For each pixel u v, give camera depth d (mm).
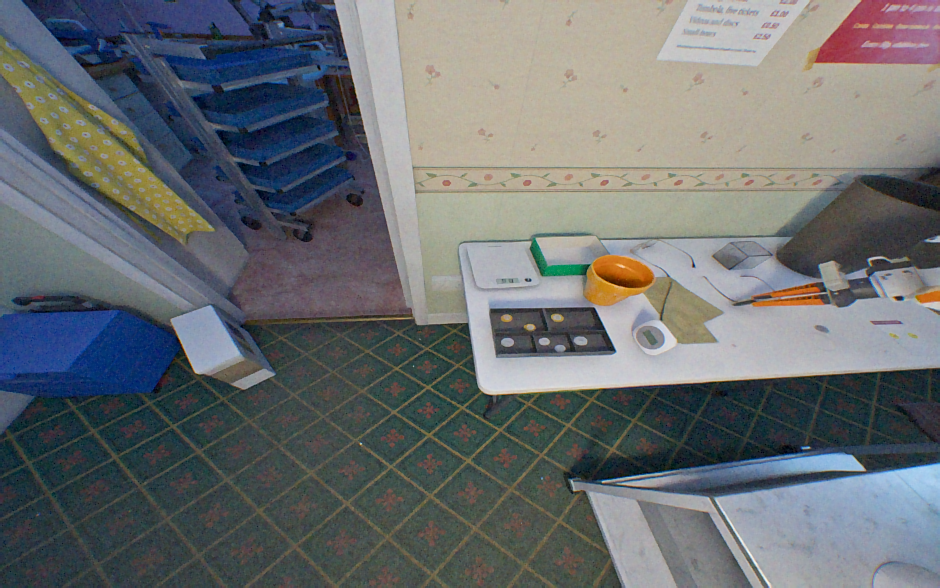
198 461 1080
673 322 742
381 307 1619
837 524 459
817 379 1408
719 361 677
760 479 930
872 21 545
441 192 819
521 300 786
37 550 901
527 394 1281
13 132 826
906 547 442
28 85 815
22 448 1088
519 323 691
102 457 1077
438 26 510
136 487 1019
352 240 2024
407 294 1492
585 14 509
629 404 1289
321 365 1364
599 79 599
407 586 876
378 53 527
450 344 1469
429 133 672
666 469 1118
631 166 787
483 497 1035
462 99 614
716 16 523
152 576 871
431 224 924
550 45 544
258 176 1709
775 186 885
